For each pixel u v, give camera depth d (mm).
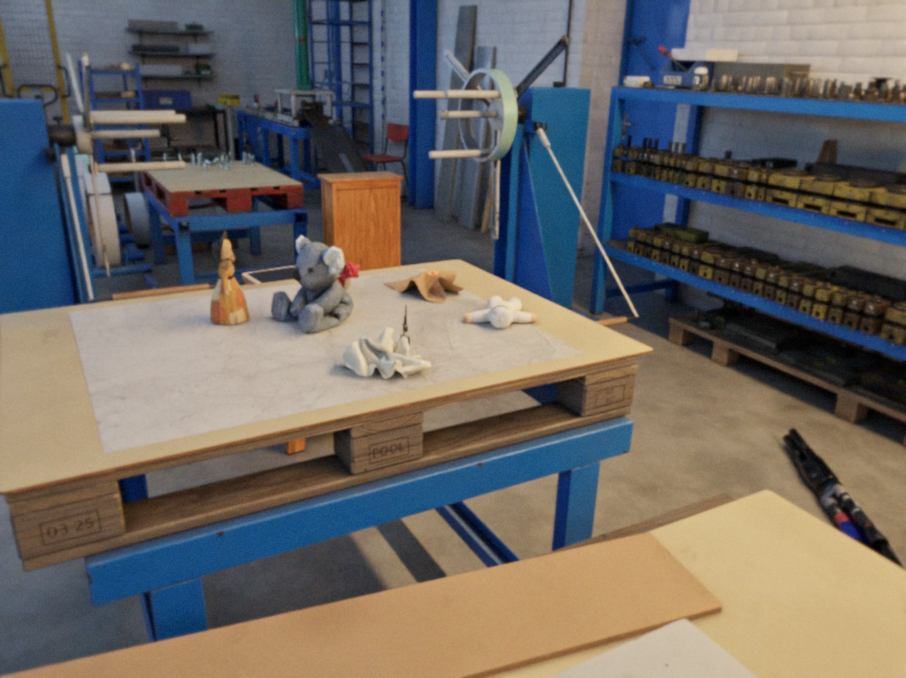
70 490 1096
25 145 3150
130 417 1258
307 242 1697
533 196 4031
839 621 1123
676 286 4832
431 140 7455
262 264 5484
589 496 1634
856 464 2919
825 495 2609
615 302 4825
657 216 5480
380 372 1455
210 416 1269
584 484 1613
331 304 1690
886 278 3152
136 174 6369
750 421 3251
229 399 1333
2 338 1588
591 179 5728
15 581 2157
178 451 1155
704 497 2669
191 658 1007
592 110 5520
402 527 2452
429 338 1650
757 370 3801
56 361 1478
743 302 3563
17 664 1867
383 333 1493
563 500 1623
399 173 8341
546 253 4336
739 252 3746
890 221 2962
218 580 2183
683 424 3208
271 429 1231
